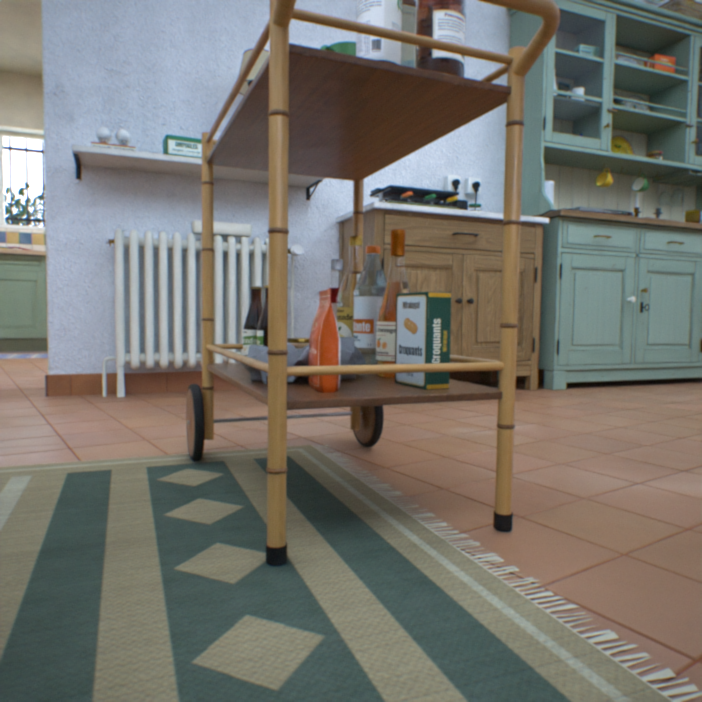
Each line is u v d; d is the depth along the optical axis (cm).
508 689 56.3
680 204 382.2
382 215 255.3
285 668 59.1
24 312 509.8
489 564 85.4
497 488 98.8
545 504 113.4
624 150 359.7
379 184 302.8
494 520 99.4
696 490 124.1
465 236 271.9
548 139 304.8
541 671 59.2
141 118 257.6
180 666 59.2
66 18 244.1
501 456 97.9
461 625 67.8
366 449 158.2
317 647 63.0
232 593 74.9
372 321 123.5
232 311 265.2
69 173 248.2
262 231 281.1
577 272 296.0
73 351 253.1
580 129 338.8
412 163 309.2
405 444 165.0
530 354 290.5
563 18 322.5
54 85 244.0
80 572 80.4
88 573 80.1
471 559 86.4
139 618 68.5
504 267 96.4
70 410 214.8
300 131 114.8
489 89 92.8
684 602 74.7
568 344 295.9
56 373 251.1
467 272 273.6
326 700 54.3
